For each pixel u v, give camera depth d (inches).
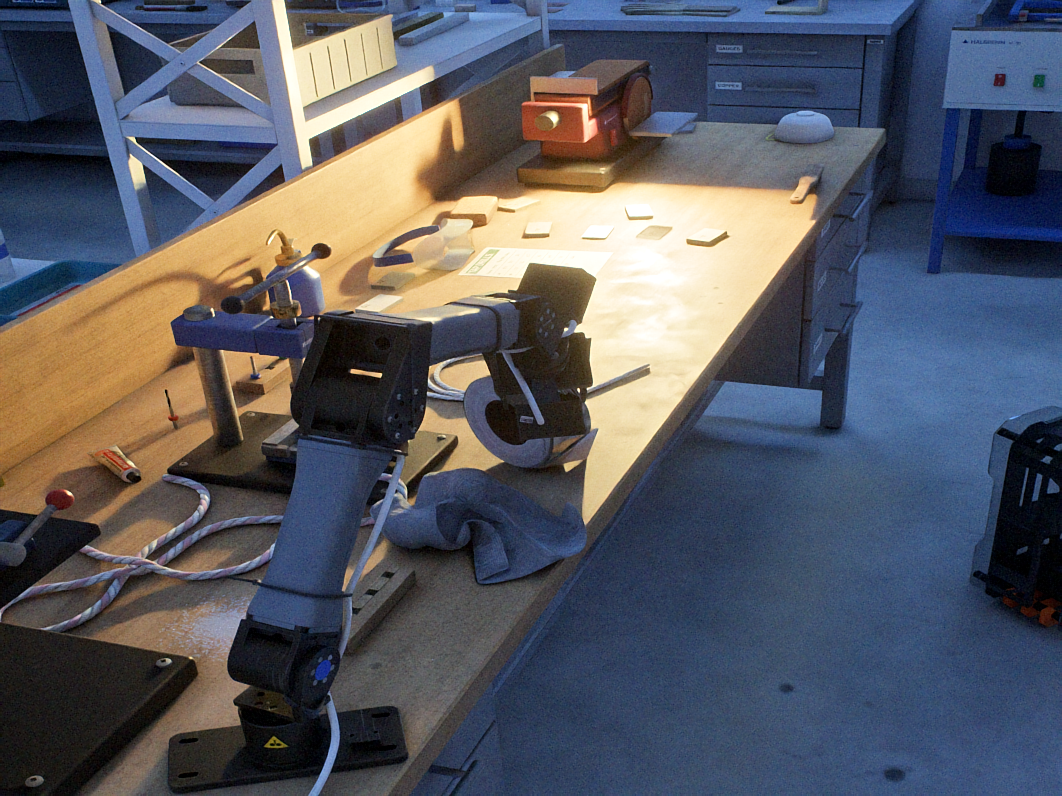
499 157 113.79
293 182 85.69
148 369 75.43
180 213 210.12
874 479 125.06
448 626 53.10
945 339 153.19
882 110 184.38
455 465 65.15
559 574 57.05
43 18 197.94
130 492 64.18
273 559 44.54
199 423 70.62
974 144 188.88
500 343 50.13
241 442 67.02
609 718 95.93
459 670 50.51
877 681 98.32
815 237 96.19
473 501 59.43
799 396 141.60
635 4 176.68
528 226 96.59
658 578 111.80
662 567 113.27
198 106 93.90
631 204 101.18
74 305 68.92
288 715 44.36
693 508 121.80
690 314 81.09
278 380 74.44
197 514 61.28
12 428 66.43
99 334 71.10
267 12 82.79
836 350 128.84
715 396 142.51
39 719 47.36
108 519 61.95
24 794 43.92
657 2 180.72
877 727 93.76
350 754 45.94
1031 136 176.81
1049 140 188.86
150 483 64.90
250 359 73.14
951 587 108.70
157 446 68.43
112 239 199.91
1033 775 88.76
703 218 97.42
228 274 80.83
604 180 103.61
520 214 100.21
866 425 134.94
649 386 72.21
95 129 233.42
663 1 181.22
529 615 54.49
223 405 65.41
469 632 52.68
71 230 204.78
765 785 89.05
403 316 45.58
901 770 89.76
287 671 43.43
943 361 147.85
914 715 94.73
